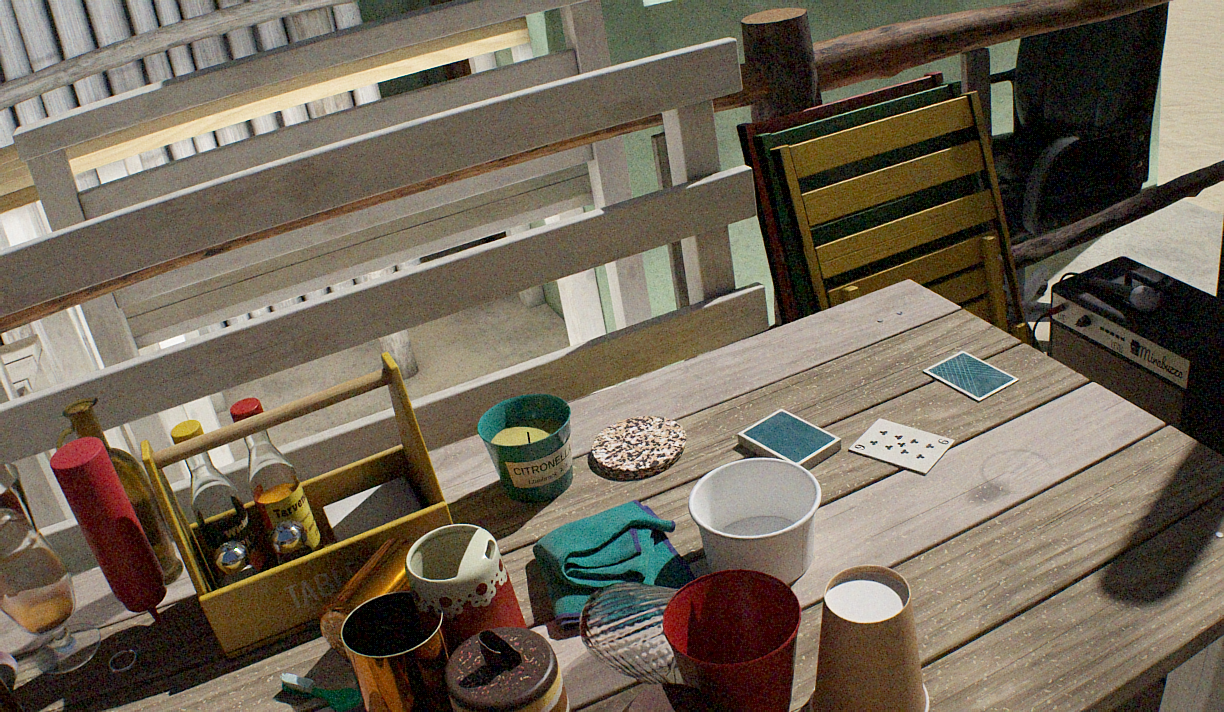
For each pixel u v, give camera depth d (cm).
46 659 93.4
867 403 111.5
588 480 107.6
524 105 140.7
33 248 121.5
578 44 218.1
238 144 199.6
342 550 91.7
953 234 185.2
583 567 91.1
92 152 236.5
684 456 108.6
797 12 173.4
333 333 142.1
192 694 87.1
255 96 254.1
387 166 136.4
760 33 170.5
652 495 103.9
